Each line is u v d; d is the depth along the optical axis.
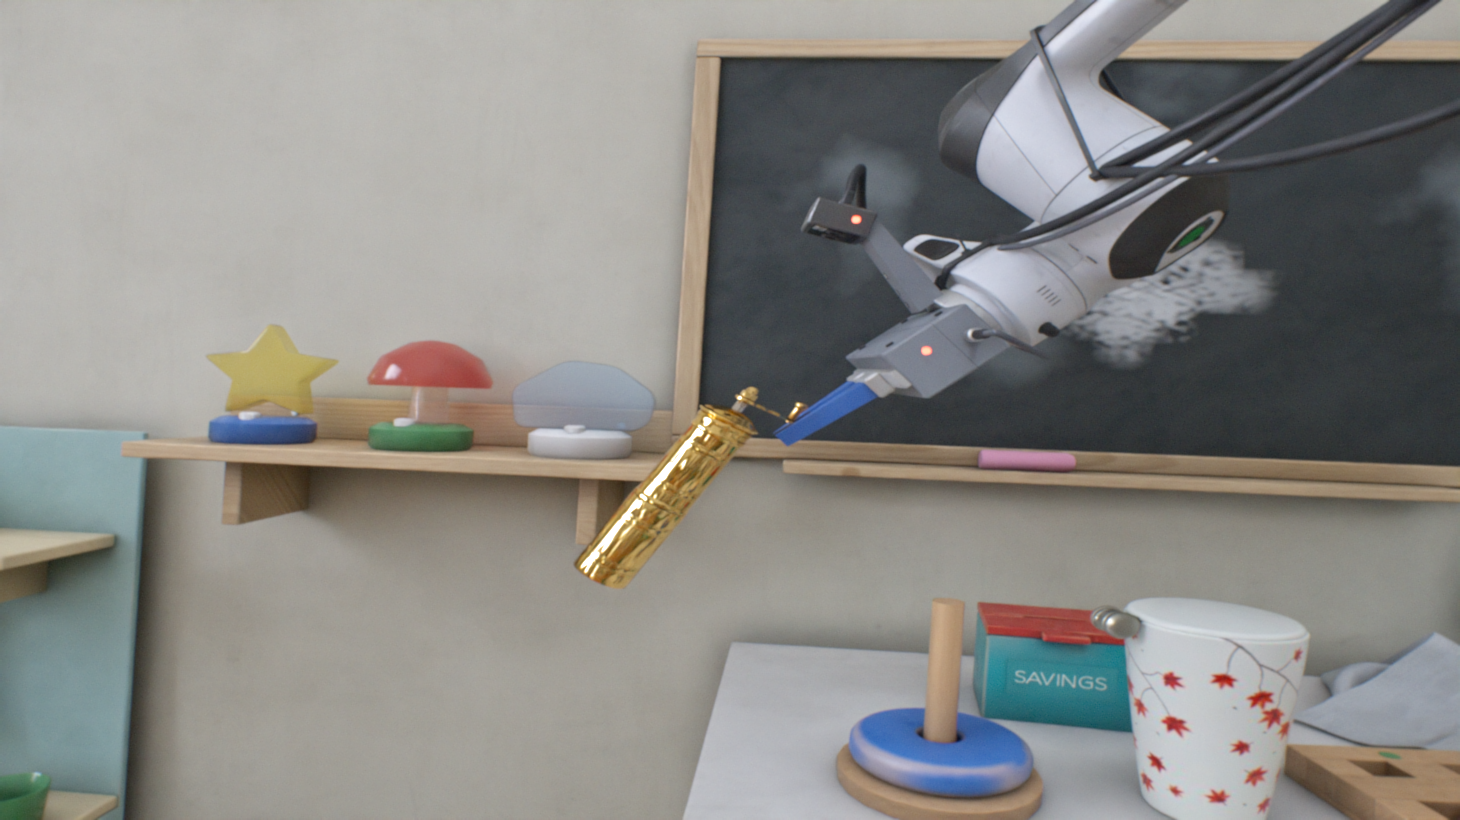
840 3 0.814
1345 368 0.758
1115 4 0.473
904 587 0.800
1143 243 0.504
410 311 0.846
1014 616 0.646
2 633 0.843
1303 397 0.760
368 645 0.845
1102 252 0.522
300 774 0.849
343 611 0.848
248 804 0.854
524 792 0.829
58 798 0.817
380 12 0.854
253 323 0.861
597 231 0.831
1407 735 0.596
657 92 0.828
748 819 0.455
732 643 0.782
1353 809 0.478
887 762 0.473
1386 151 0.757
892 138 0.796
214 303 0.865
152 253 0.872
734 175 0.808
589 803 0.823
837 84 0.801
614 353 0.828
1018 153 0.521
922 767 0.464
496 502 0.836
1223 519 0.776
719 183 0.809
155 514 0.867
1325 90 0.762
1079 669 0.603
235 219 0.864
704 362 0.808
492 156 0.842
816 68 0.803
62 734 0.836
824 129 0.801
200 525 0.863
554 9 0.838
